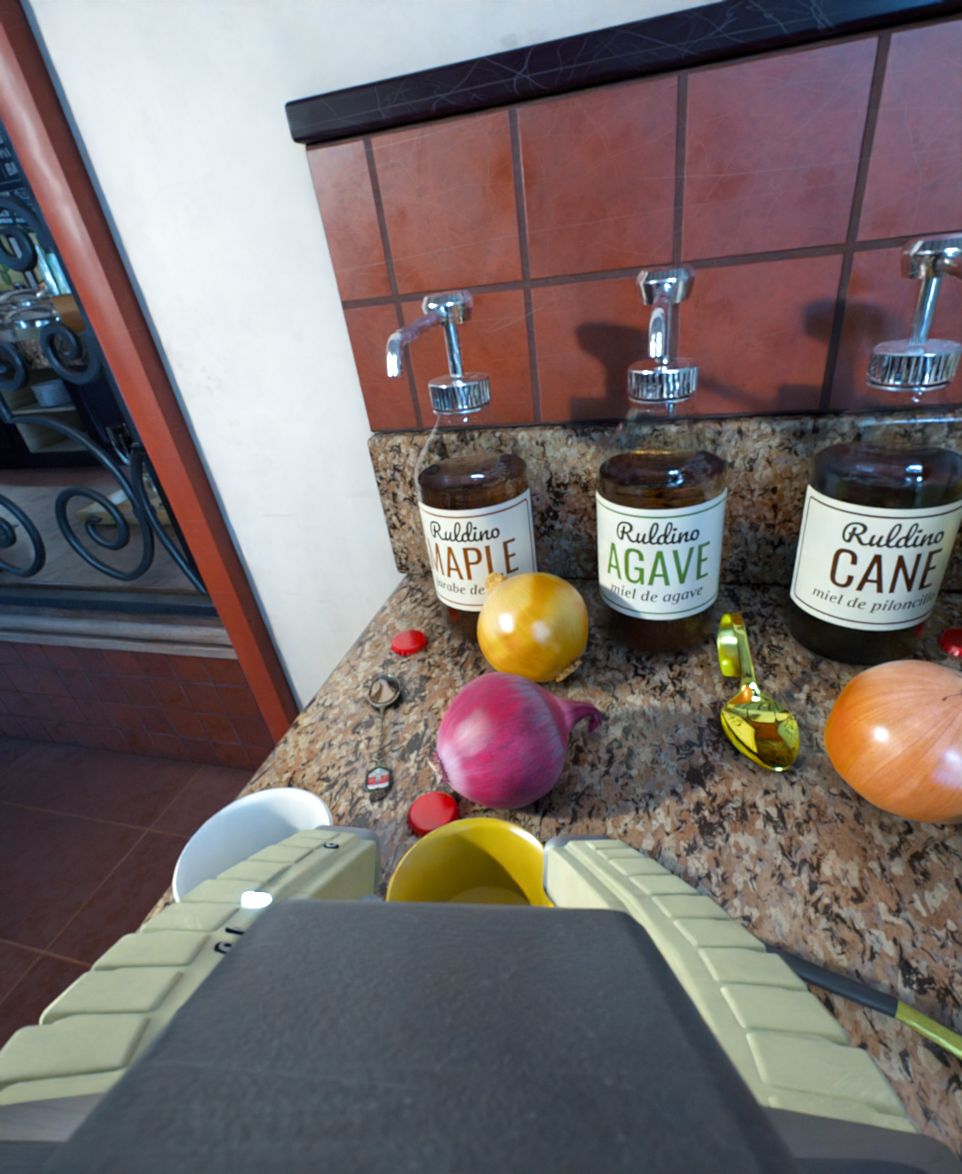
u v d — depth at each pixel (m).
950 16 0.318
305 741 0.415
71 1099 0.057
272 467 0.603
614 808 0.338
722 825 0.321
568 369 0.467
